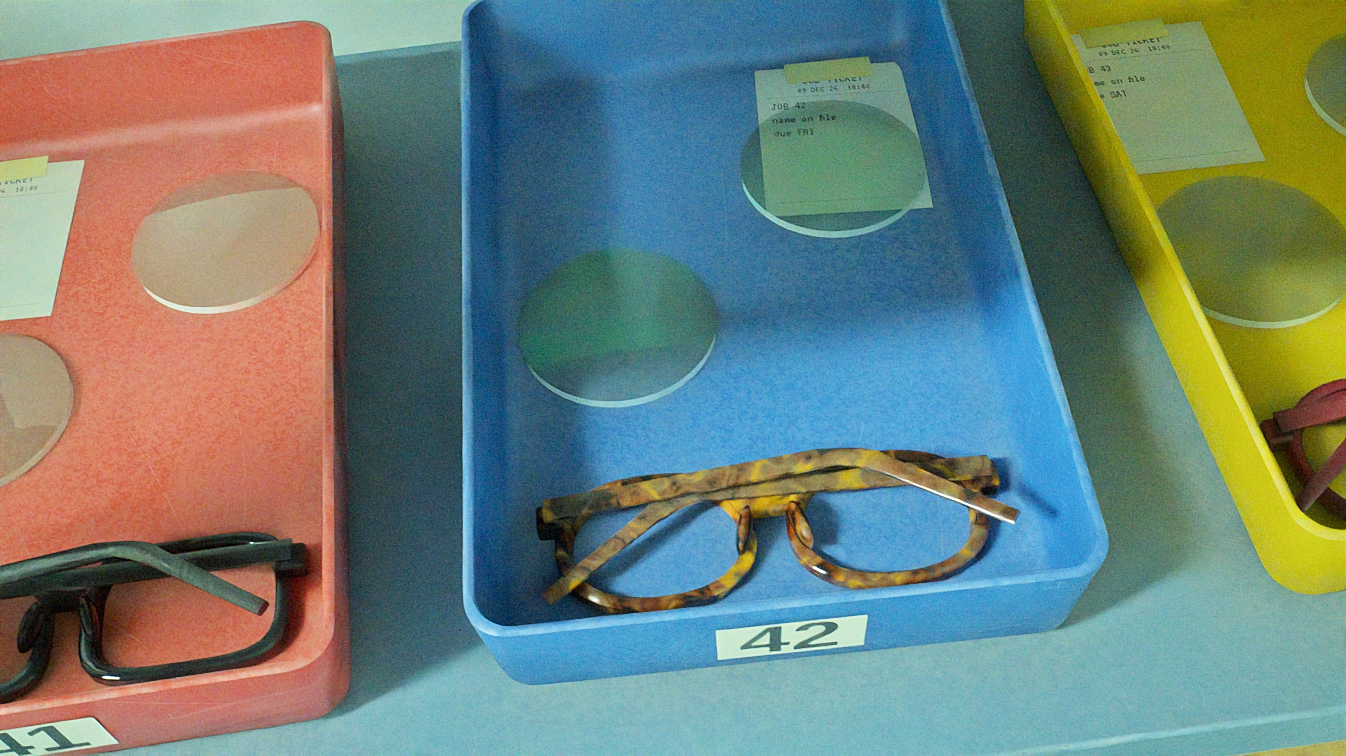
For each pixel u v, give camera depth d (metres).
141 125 0.577
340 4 0.627
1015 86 0.577
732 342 0.505
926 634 0.427
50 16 0.614
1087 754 0.423
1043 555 0.448
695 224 0.538
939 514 0.461
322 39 0.555
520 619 0.446
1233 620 0.439
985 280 0.502
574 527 0.462
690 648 0.420
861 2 0.573
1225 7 0.590
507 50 0.576
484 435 0.457
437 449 0.490
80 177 0.568
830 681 0.434
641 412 0.490
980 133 0.503
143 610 0.456
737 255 0.528
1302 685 0.426
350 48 0.644
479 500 0.435
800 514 0.449
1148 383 0.491
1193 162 0.542
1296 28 0.582
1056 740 0.420
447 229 0.548
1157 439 0.478
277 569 0.455
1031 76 0.580
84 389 0.508
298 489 0.479
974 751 0.419
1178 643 0.435
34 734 0.409
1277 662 0.430
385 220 0.553
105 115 0.573
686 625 0.406
